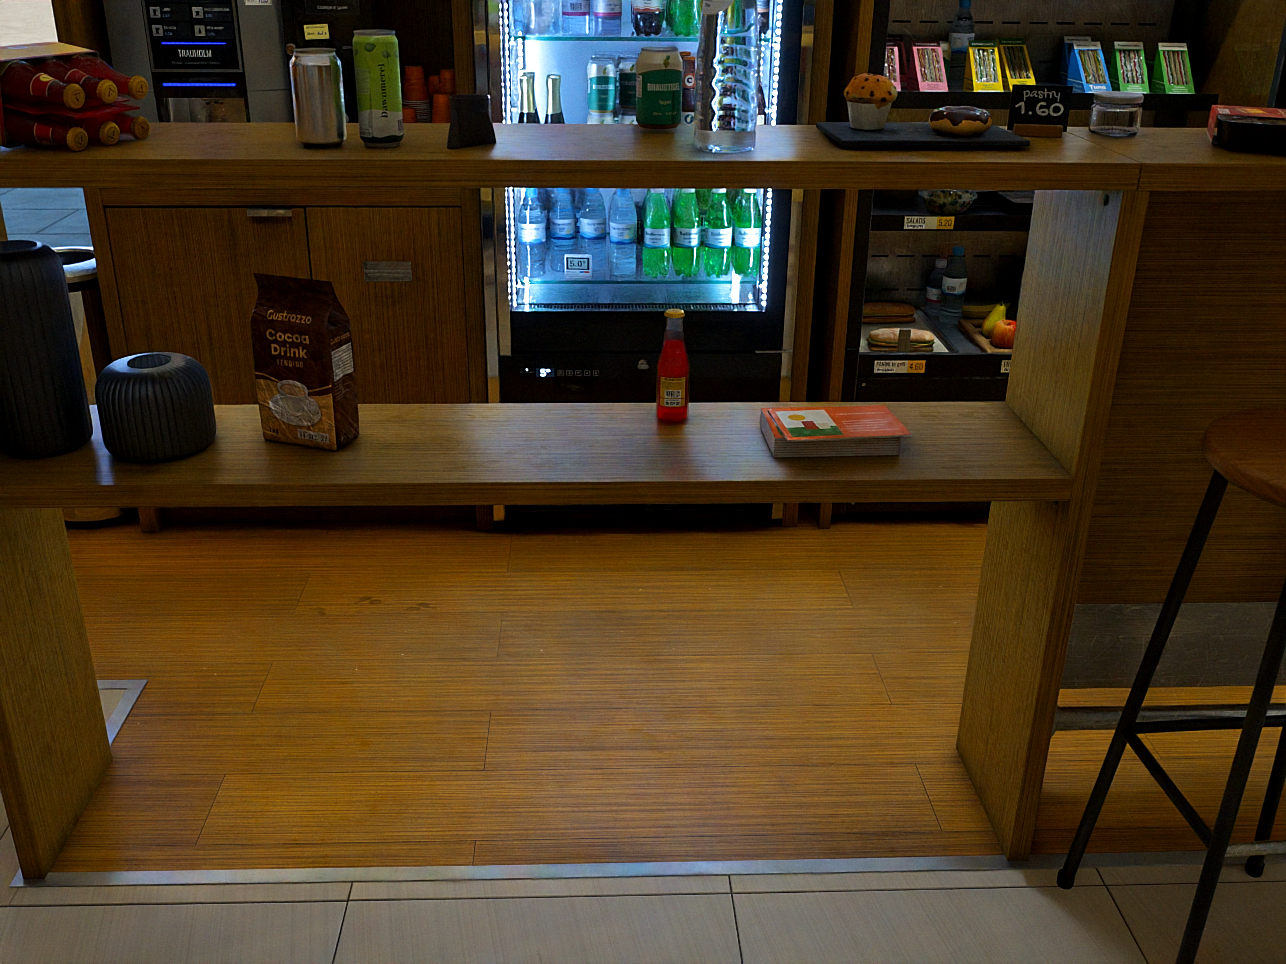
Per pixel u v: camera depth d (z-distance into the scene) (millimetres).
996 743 2110
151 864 2030
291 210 2821
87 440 1838
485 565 2998
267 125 1800
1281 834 2125
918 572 2988
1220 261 1925
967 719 2272
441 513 3206
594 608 2814
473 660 2609
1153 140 1759
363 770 2264
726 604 2837
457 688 2512
